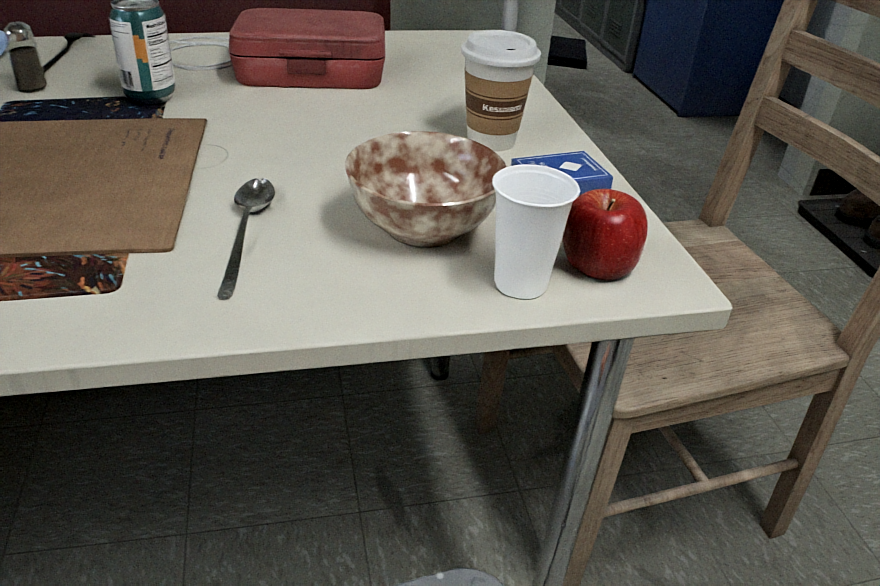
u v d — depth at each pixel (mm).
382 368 1630
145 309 581
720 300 640
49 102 901
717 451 1485
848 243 2131
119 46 859
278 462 1396
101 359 531
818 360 1027
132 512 1281
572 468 817
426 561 1242
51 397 1493
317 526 1285
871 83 1005
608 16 3446
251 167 789
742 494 1397
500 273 618
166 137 827
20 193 707
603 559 1264
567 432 1505
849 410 1605
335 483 1364
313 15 1010
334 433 1465
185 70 1016
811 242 2200
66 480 1327
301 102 944
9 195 703
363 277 635
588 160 808
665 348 1030
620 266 631
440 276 643
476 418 1492
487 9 1859
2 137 805
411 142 726
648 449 1479
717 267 1210
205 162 793
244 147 828
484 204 633
